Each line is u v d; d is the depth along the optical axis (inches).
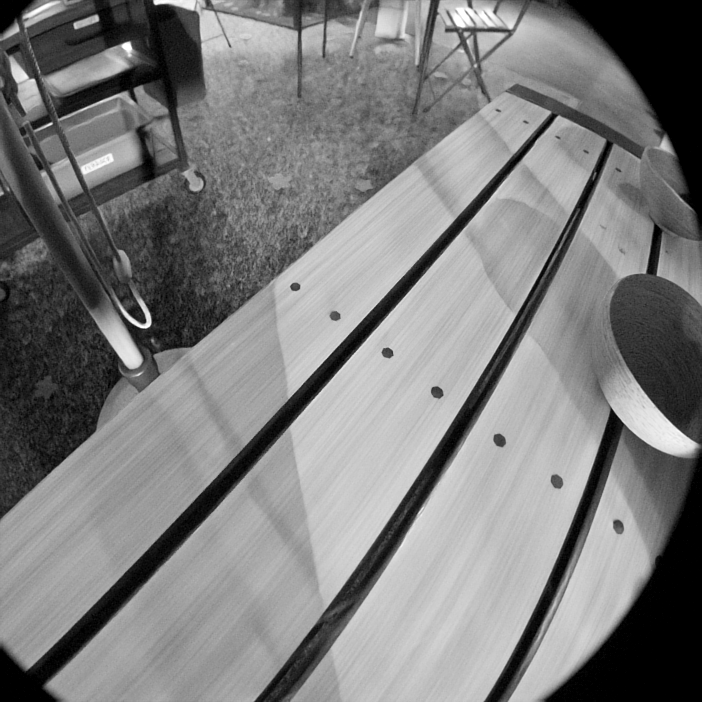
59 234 17.58
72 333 46.20
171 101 48.58
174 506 7.45
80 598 6.41
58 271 51.99
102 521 7.23
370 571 7.38
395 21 104.51
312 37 109.06
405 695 5.65
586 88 97.64
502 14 143.18
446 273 11.08
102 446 8.11
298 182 64.29
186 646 6.07
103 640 6.04
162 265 52.83
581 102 89.98
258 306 10.35
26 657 5.66
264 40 107.95
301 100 82.44
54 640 5.94
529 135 16.24
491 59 103.53
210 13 128.34
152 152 54.92
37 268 53.12
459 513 7.37
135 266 52.63
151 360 28.13
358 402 8.75
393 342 9.69
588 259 11.58
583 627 6.01
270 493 7.61
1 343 45.23
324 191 62.65
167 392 8.88
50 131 52.54
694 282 11.25
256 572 6.80
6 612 6.09
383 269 11.16
